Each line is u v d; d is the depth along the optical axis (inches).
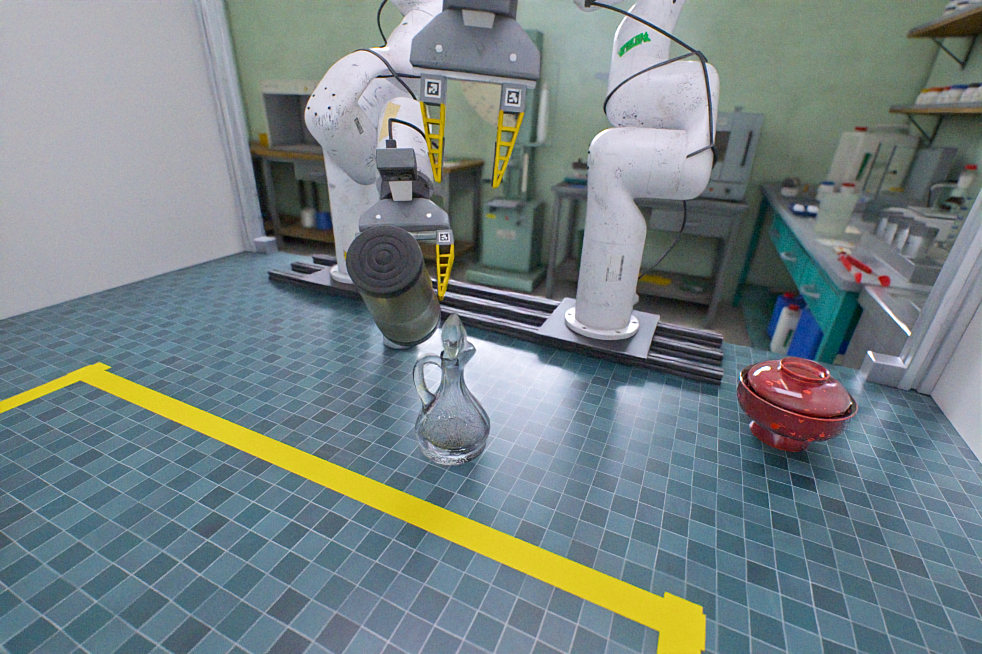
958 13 72.32
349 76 23.09
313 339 30.02
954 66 89.59
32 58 29.71
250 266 42.50
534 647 13.37
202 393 24.17
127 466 19.27
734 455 21.22
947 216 65.17
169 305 34.05
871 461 21.17
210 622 13.69
